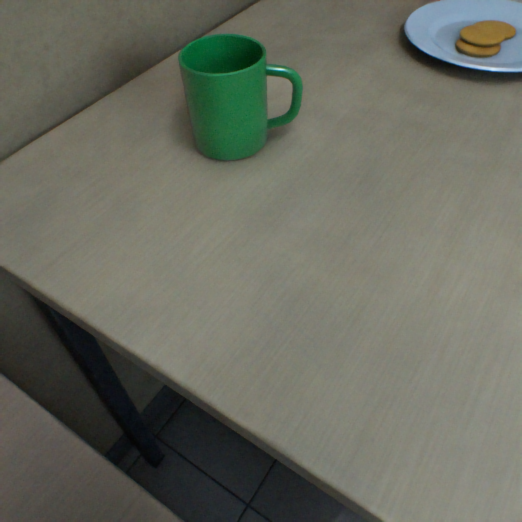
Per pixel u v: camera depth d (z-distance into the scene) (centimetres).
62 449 28.3
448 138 47.7
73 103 54.5
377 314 33.9
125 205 42.7
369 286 35.6
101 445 91.0
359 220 40.4
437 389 30.0
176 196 43.3
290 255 38.0
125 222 41.2
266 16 69.0
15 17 45.2
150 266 37.7
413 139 47.8
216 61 46.0
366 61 58.9
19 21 45.7
